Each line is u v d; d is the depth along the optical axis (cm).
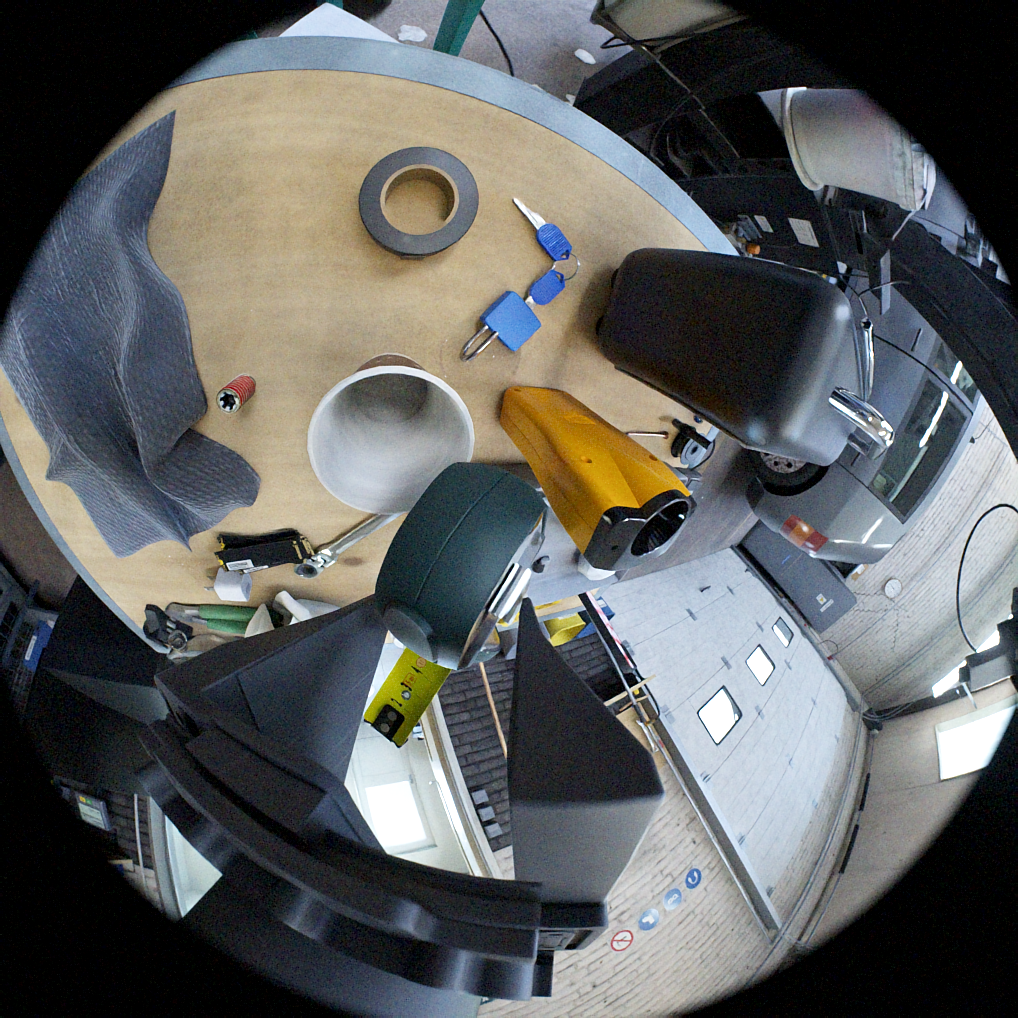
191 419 10.2
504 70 22.8
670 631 221.2
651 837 89.0
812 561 286.1
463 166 8.0
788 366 7.2
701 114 16.6
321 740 5.8
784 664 211.4
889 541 89.5
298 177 6.4
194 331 8.6
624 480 11.9
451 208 9.9
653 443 29.4
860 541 105.4
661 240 14.6
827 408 8.2
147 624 16.1
